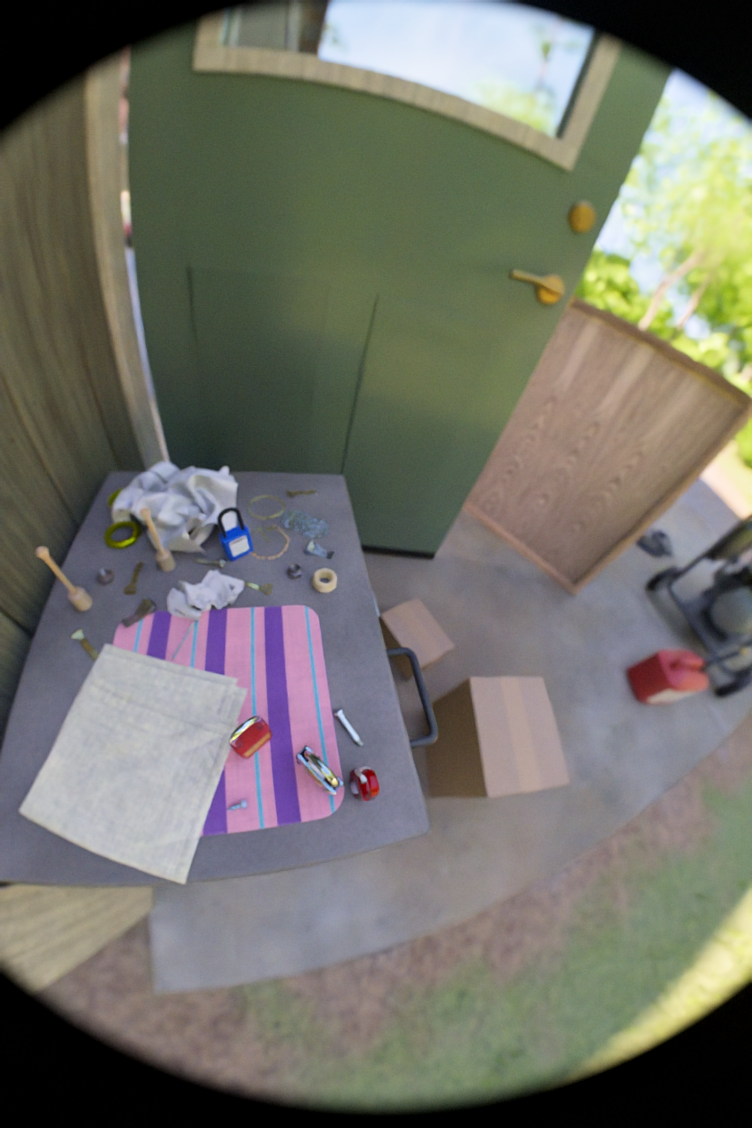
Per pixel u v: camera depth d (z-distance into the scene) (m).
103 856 0.189
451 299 0.588
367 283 0.560
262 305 0.572
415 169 0.404
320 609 0.421
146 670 0.306
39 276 0.263
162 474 0.455
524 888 0.595
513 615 1.185
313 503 0.555
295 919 0.482
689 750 0.927
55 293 0.303
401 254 0.520
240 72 0.256
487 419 0.813
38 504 0.340
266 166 0.383
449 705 0.715
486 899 0.567
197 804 0.239
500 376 0.722
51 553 0.370
